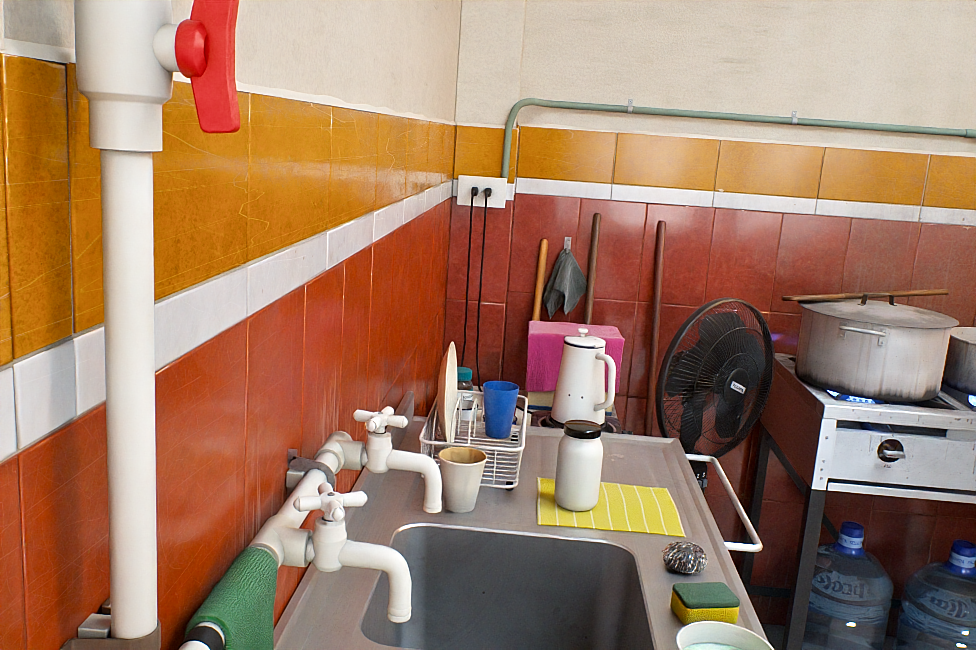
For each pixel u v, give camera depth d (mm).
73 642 535
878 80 2577
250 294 826
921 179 2618
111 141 471
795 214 2665
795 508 2853
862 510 2840
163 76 475
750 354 2390
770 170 2643
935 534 2839
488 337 2675
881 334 2145
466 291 2552
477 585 1439
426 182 2007
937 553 2852
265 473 923
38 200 465
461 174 2580
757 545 1456
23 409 467
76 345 518
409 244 1818
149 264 501
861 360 2211
